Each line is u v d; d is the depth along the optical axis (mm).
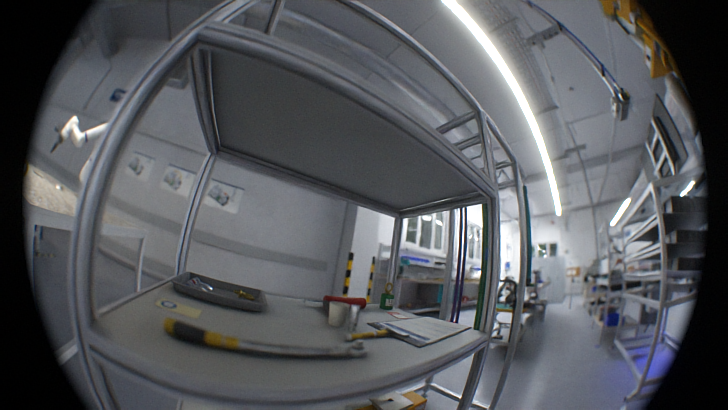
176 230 2019
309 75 291
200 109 374
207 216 2366
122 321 98
